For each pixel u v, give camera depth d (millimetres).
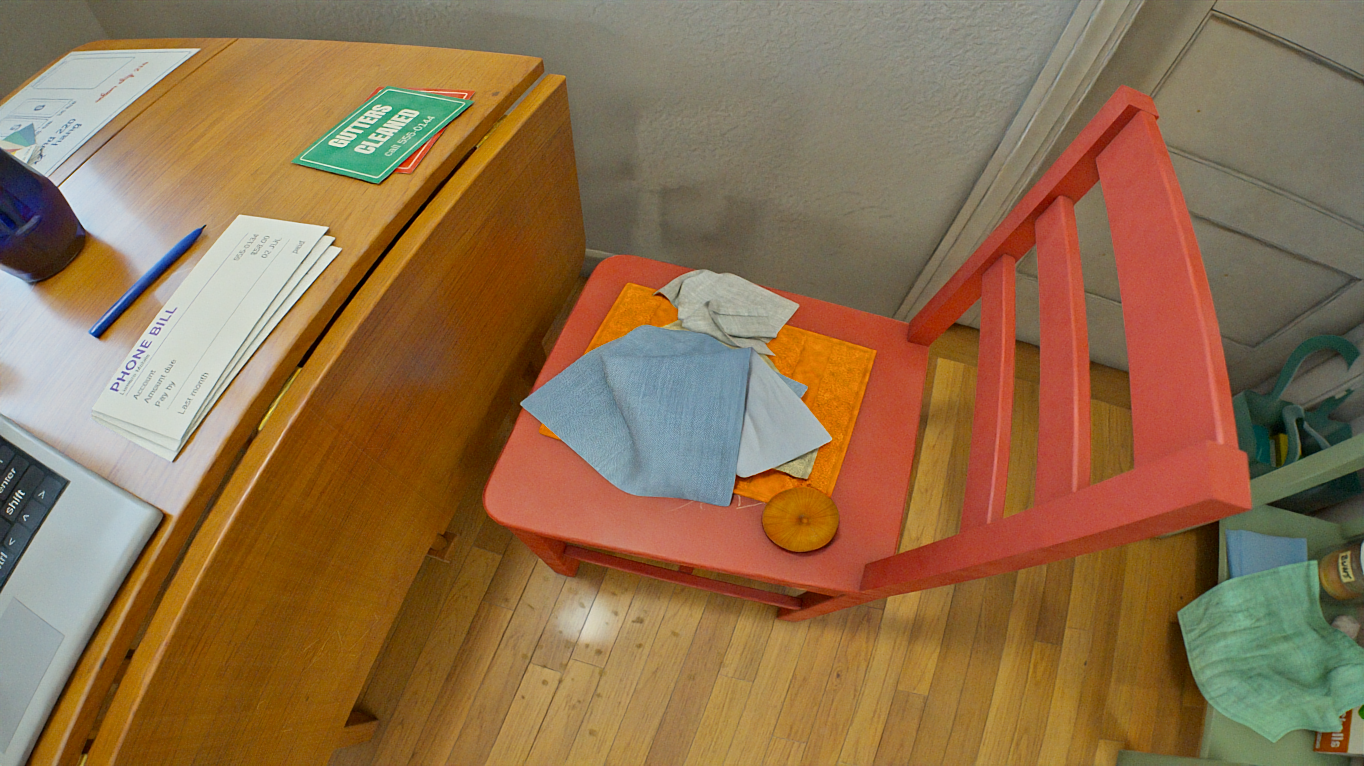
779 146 911
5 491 330
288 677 479
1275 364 1097
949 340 1331
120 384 388
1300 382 1050
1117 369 1313
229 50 627
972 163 830
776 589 1060
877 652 1007
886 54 712
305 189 495
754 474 658
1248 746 716
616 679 975
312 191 494
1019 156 775
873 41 700
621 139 983
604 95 903
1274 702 695
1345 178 693
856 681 981
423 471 642
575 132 993
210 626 368
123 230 472
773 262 1177
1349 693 666
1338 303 891
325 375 432
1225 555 880
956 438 1214
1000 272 587
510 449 694
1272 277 920
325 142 522
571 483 677
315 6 830
